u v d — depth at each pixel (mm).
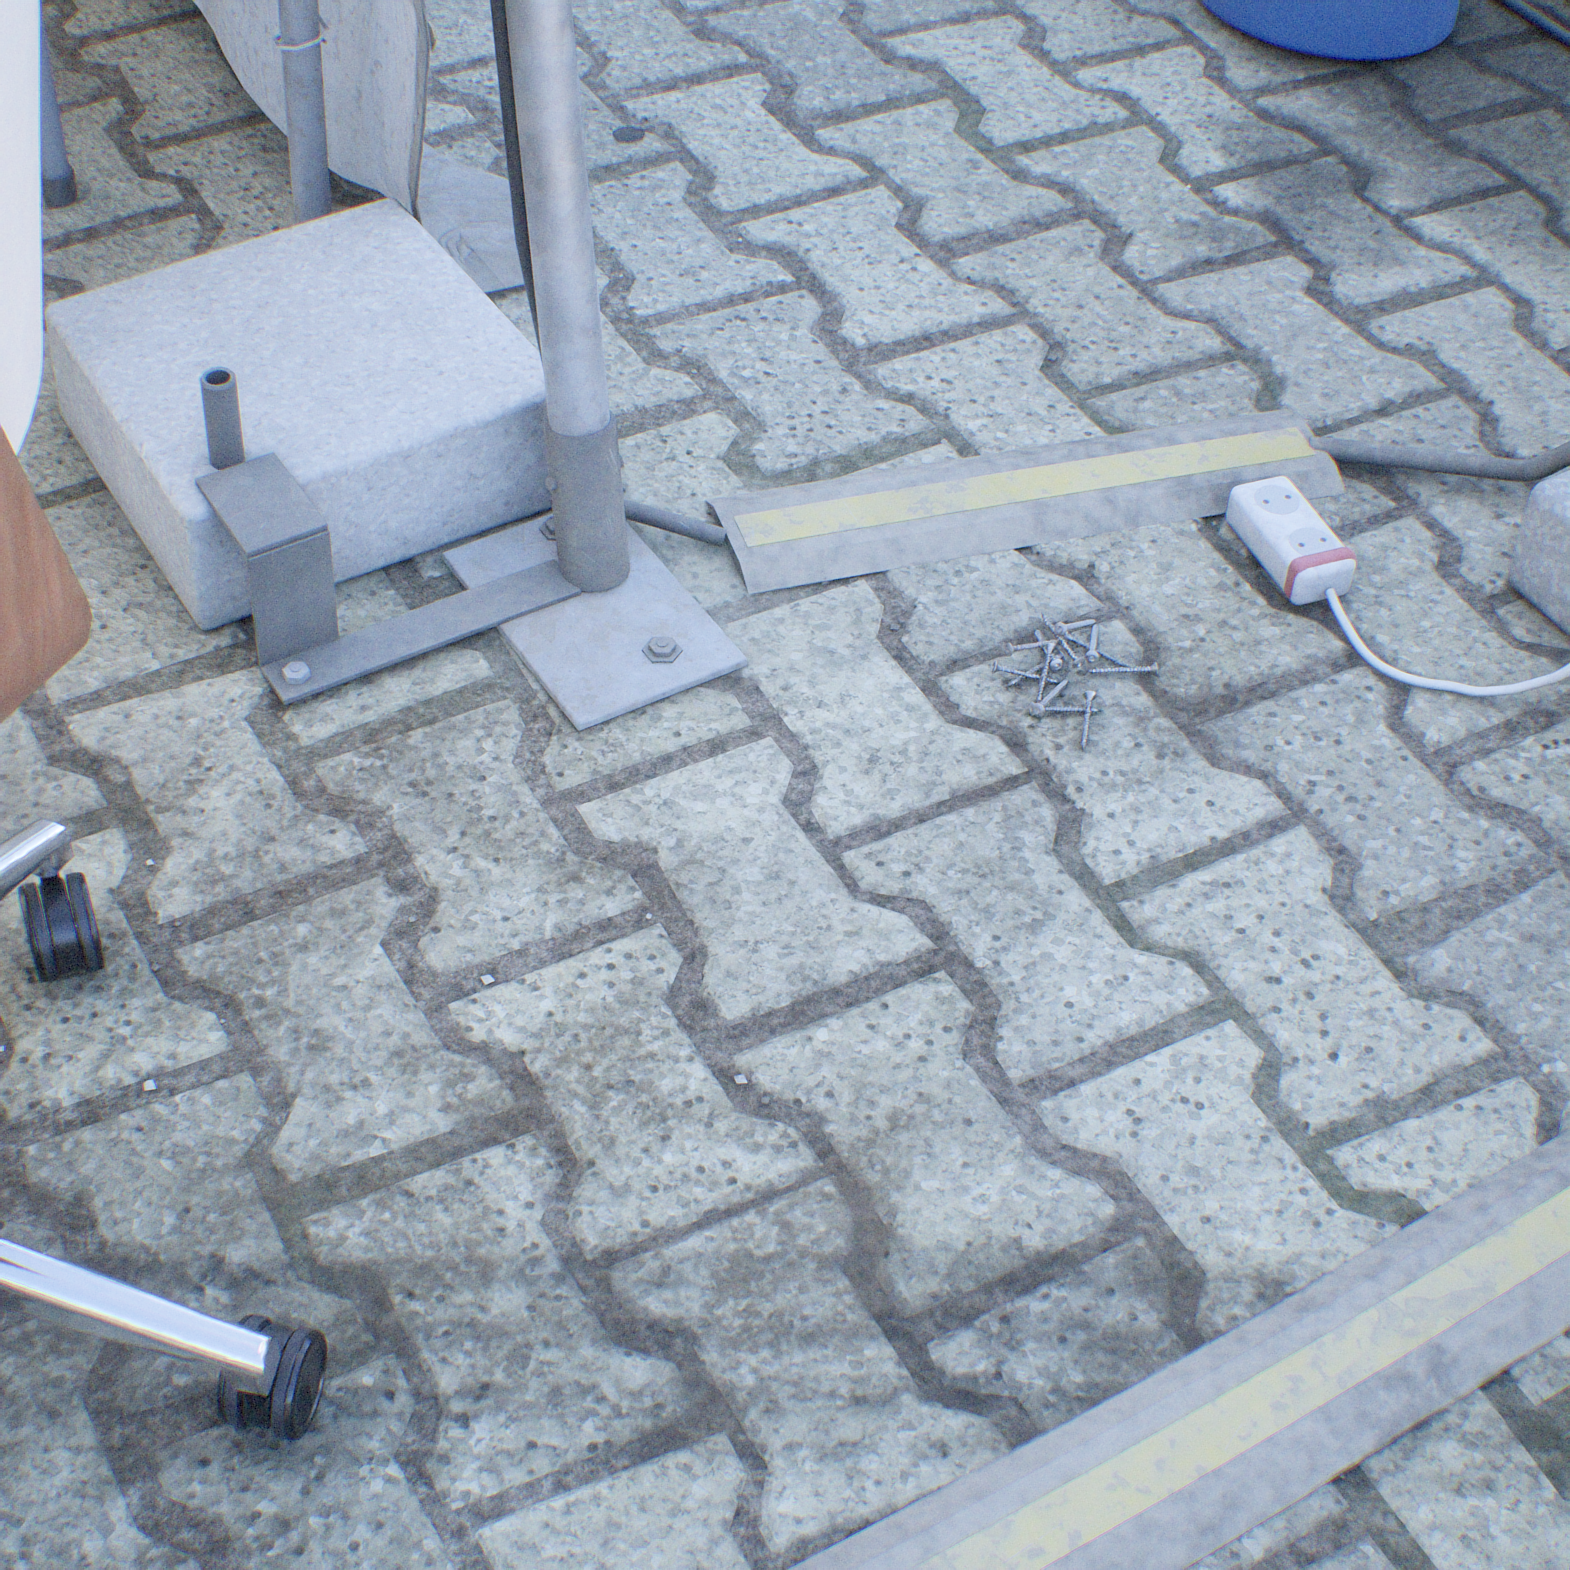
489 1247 1454
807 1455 1368
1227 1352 1413
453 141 2277
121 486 1859
